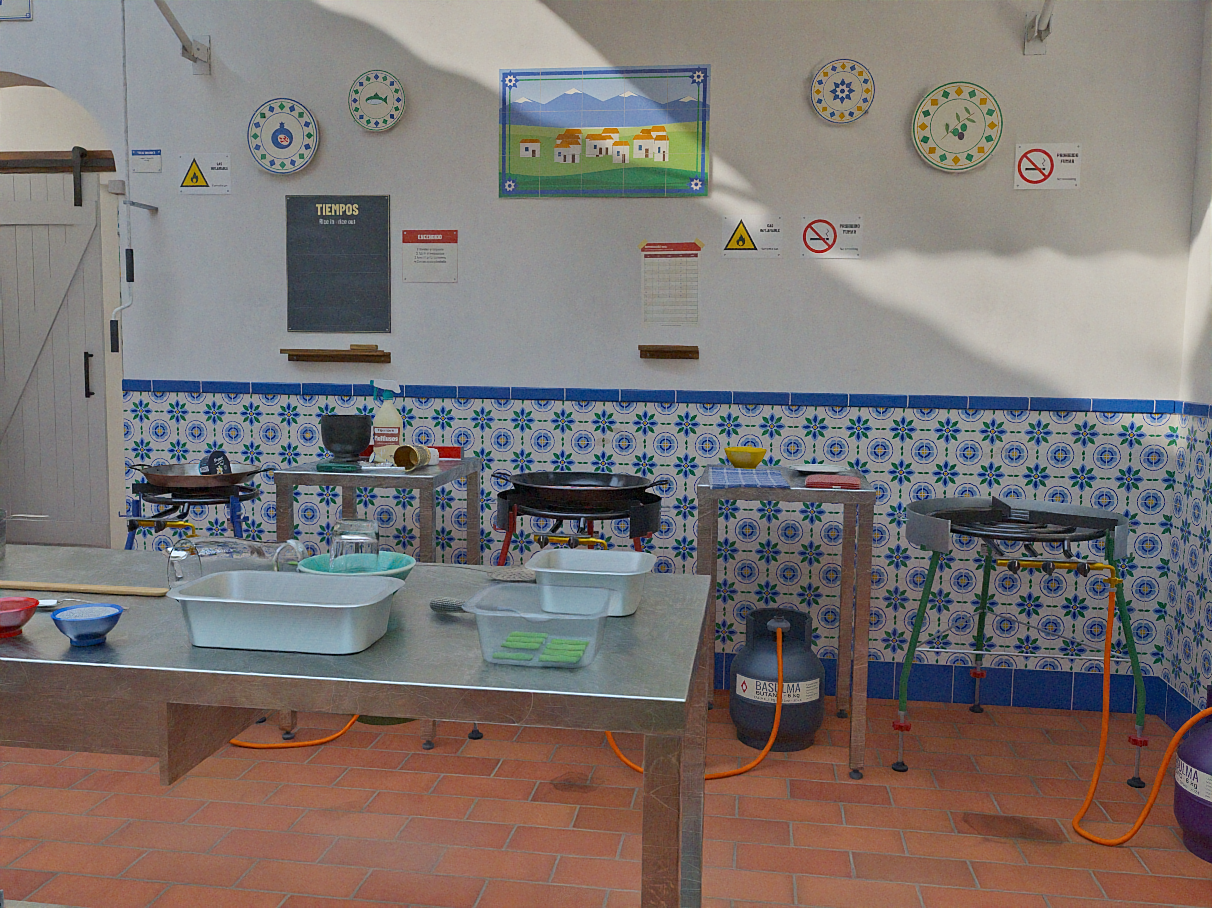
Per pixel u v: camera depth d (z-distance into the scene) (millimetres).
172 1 3877
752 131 3628
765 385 3701
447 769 3054
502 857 2532
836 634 3736
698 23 3621
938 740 3340
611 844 2607
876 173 3583
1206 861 2563
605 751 3208
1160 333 3503
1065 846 2631
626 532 3810
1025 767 3131
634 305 3740
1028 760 3186
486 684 1135
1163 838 2682
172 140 3926
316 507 3969
